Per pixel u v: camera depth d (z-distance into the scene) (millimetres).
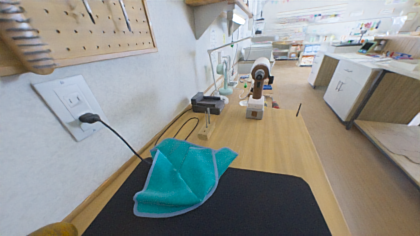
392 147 1214
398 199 1001
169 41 485
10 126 193
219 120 560
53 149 238
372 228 869
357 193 1058
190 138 472
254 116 537
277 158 368
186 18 565
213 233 234
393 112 1534
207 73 871
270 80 1038
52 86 222
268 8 5792
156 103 466
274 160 363
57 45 210
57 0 203
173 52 515
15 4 153
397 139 1292
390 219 902
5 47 168
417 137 1295
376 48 2033
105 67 299
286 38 5959
